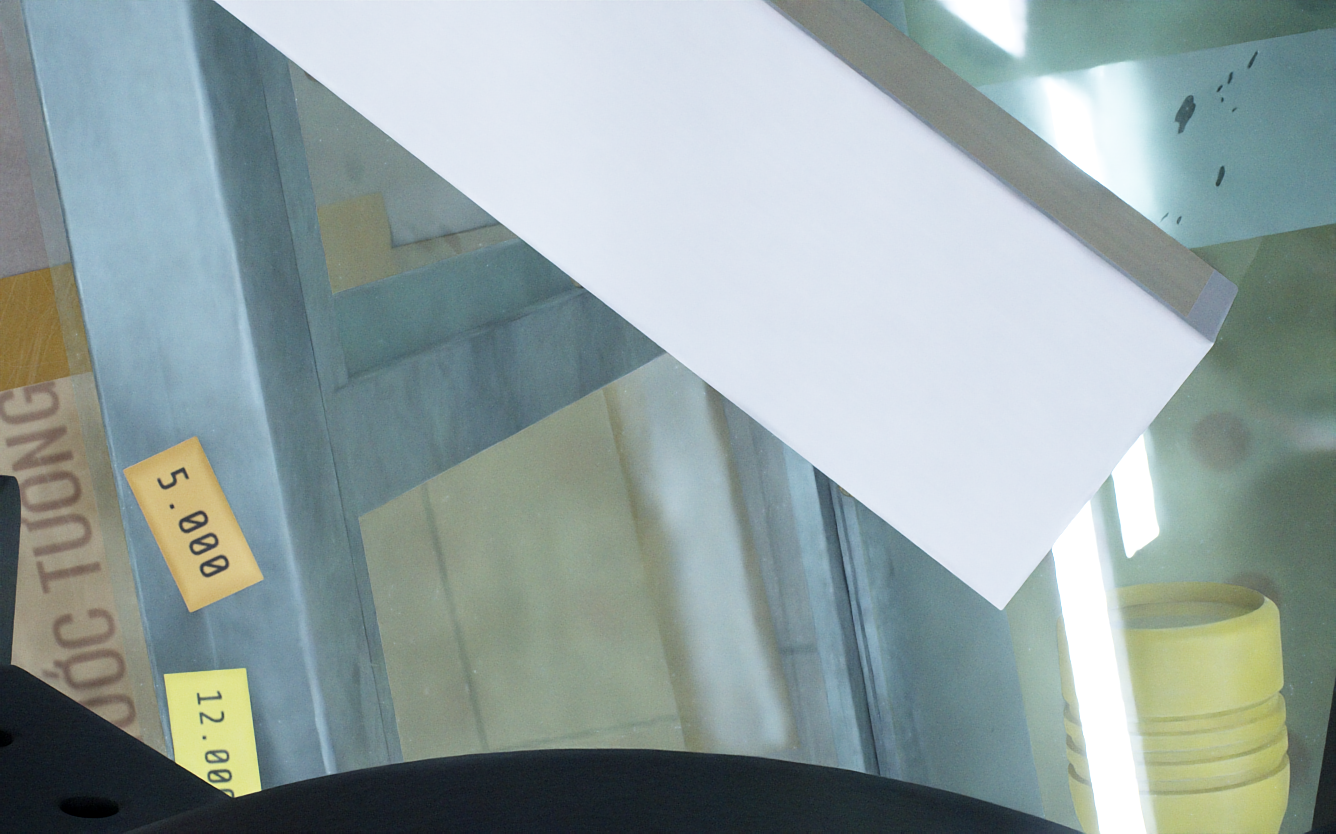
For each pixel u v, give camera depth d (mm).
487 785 88
